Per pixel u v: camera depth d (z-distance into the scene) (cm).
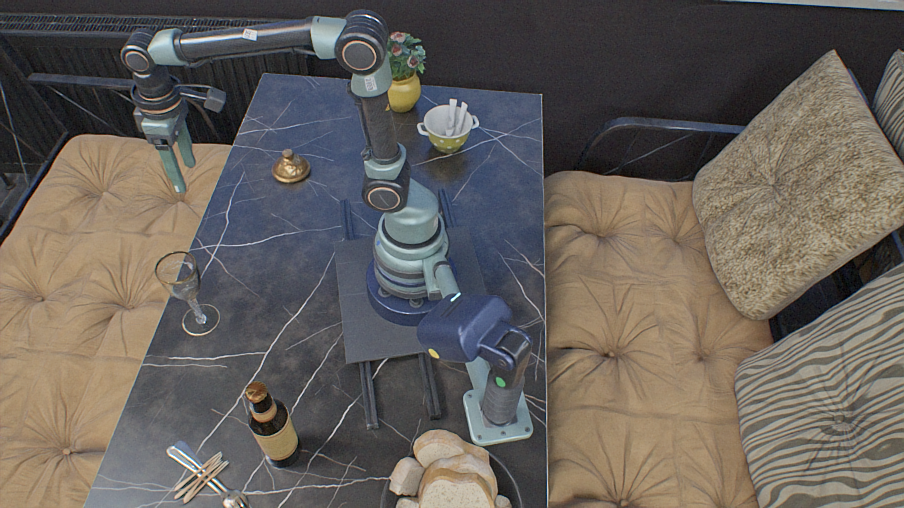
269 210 141.9
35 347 147.6
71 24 187.9
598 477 135.9
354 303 124.2
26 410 140.9
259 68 195.0
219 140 198.1
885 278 120.6
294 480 105.6
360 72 83.4
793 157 147.9
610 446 137.4
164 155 96.1
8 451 134.0
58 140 218.5
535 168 152.5
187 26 188.2
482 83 213.3
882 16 190.2
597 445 136.9
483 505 93.2
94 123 213.1
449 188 147.6
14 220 179.7
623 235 177.7
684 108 219.7
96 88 201.6
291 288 129.2
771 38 197.3
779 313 166.3
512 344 54.6
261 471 106.3
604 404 142.7
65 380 142.9
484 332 56.0
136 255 166.0
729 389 145.9
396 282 114.1
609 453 136.7
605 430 138.6
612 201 183.2
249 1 191.0
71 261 163.5
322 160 152.0
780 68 205.9
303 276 131.1
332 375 117.6
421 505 93.2
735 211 160.3
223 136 199.3
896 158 131.7
